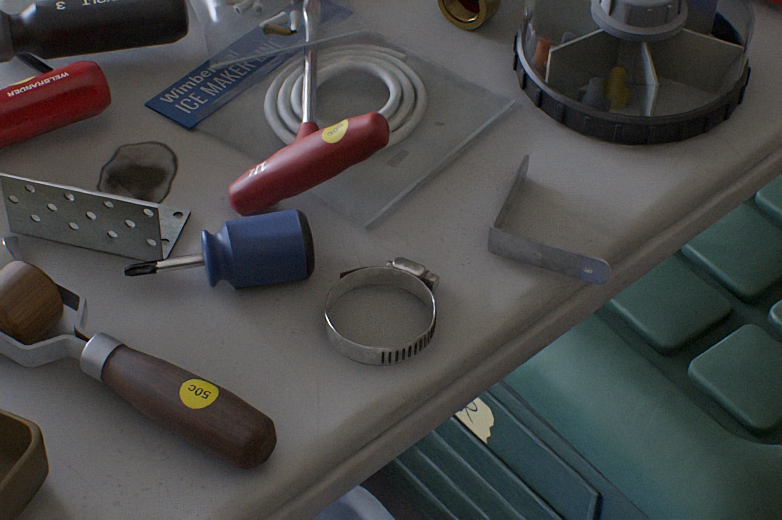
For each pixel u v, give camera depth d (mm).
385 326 759
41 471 673
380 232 803
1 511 650
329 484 718
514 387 1193
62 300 739
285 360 742
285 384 732
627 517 1153
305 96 840
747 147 858
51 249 789
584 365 1138
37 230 787
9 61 877
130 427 712
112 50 884
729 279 1191
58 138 847
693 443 1089
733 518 1068
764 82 895
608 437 1122
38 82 830
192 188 822
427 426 755
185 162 836
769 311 1186
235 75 883
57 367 736
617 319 1172
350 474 726
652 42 876
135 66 891
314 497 714
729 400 1112
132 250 779
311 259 760
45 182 763
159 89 877
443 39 915
